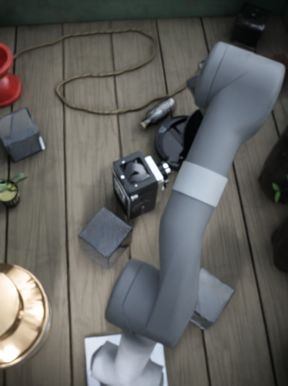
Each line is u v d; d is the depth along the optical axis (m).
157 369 0.702
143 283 0.408
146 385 0.682
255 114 0.386
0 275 0.639
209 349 0.847
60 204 0.969
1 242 0.926
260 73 0.382
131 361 0.558
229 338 0.857
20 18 1.168
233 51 0.395
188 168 0.381
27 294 0.678
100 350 0.705
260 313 0.880
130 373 0.621
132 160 0.855
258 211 0.979
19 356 0.653
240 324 0.870
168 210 0.382
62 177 0.998
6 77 1.051
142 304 0.401
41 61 1.142
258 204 0.986
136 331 0.414
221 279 0.908
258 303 0.889
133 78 1.127
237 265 0.923
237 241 0.946
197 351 0.845
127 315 0.405
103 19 1.204
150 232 0.948
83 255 0.920
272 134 1.069
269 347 0.860
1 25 1.182
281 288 0.904
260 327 0.868
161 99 1.102
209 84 0.393
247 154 1.041
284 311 0.884
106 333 0.854
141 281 0.409
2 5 1.121
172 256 0.371
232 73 0.386
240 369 0.832
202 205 0.376
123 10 1.182
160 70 1.142
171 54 1.167
